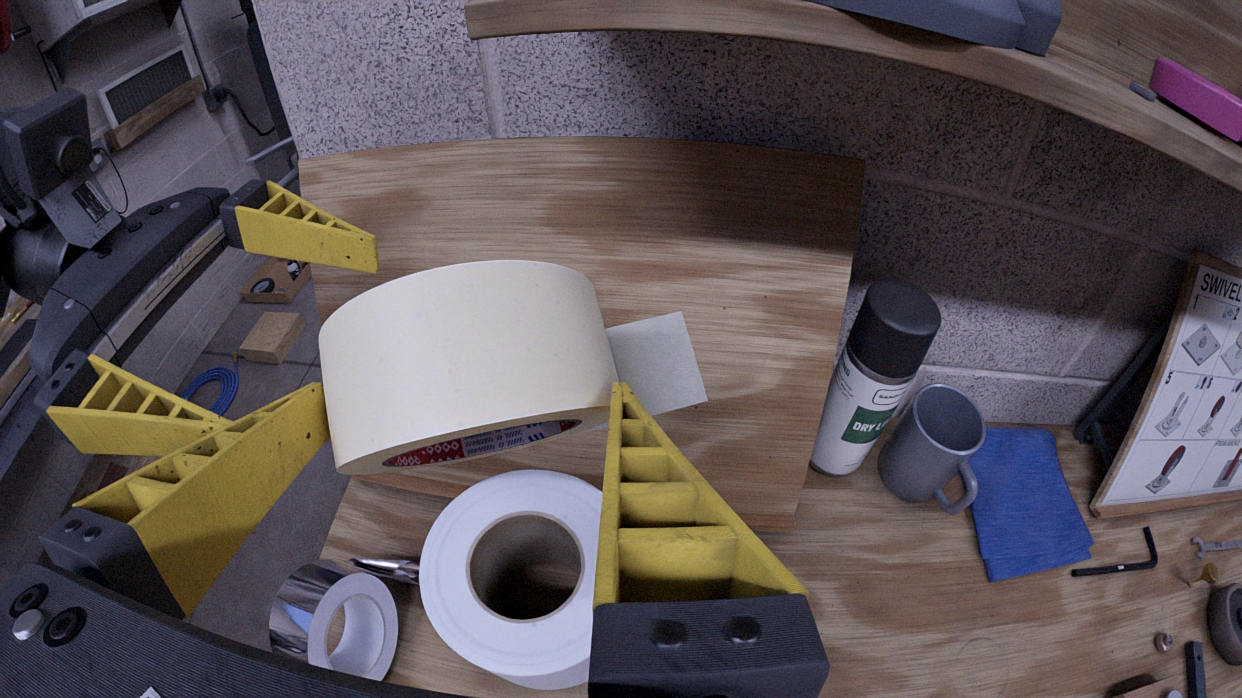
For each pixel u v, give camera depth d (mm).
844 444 426
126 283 140
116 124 1142
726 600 60
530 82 314
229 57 1699
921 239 360
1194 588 300
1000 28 112
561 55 297
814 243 329
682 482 90
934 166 313
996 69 123
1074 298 364
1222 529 334
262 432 110
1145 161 245
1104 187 276
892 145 309
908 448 412
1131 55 187
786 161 308
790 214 323
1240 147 137
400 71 310
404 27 283
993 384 470
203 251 182
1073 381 447
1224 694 207
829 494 458
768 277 345
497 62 304
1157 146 116
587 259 356
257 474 106
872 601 381
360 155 338
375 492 470
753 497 429
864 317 349
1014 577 371
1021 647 322
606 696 52
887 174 329
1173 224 272
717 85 302
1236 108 111
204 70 1556
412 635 373
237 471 99
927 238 358
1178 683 223
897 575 394
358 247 196
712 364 379
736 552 74
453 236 359
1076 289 356
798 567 411
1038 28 120
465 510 347
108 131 1152
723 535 74
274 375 1789
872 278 398
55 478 1053
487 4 136
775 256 337
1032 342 415
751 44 276
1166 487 369
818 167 306
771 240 333
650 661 52
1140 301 343
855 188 308
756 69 289
